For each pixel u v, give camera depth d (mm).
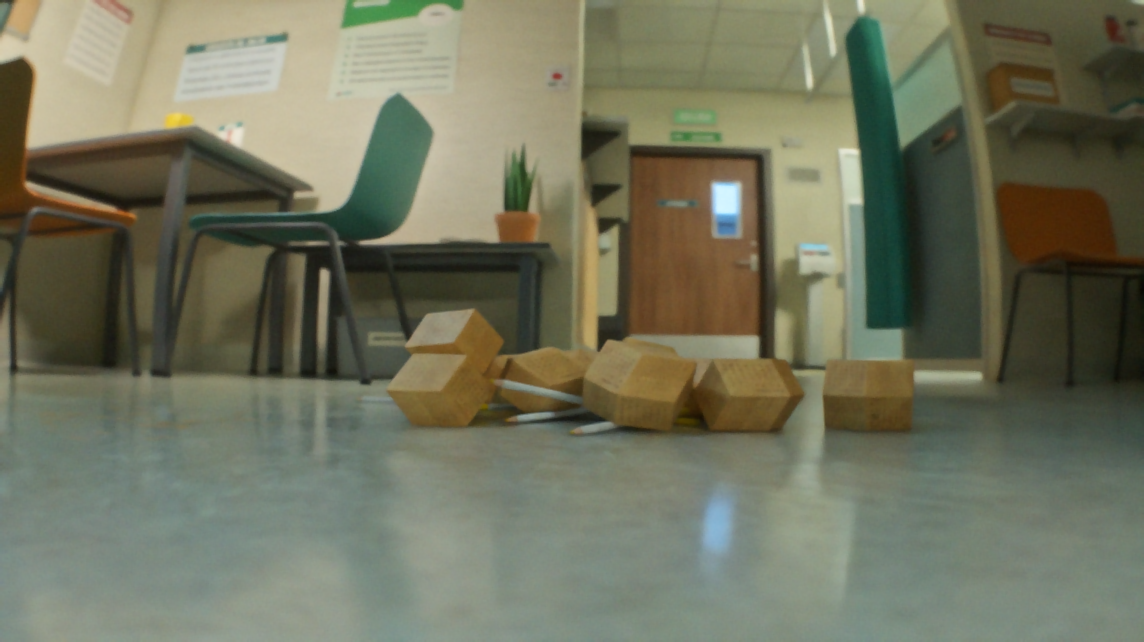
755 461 475
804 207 5895
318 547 235
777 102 5943
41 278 2097
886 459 472
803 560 229
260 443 506
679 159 6074
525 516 302
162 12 2495
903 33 4491
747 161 6042
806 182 5891
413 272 2304
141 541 219
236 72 2455
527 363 773
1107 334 2242
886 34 4527
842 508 314
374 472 404
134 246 2447
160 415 673
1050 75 2133
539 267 2259
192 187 2214
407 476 395
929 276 2920
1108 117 2030
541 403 770
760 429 677
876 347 4311
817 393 1457
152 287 2435
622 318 5927
